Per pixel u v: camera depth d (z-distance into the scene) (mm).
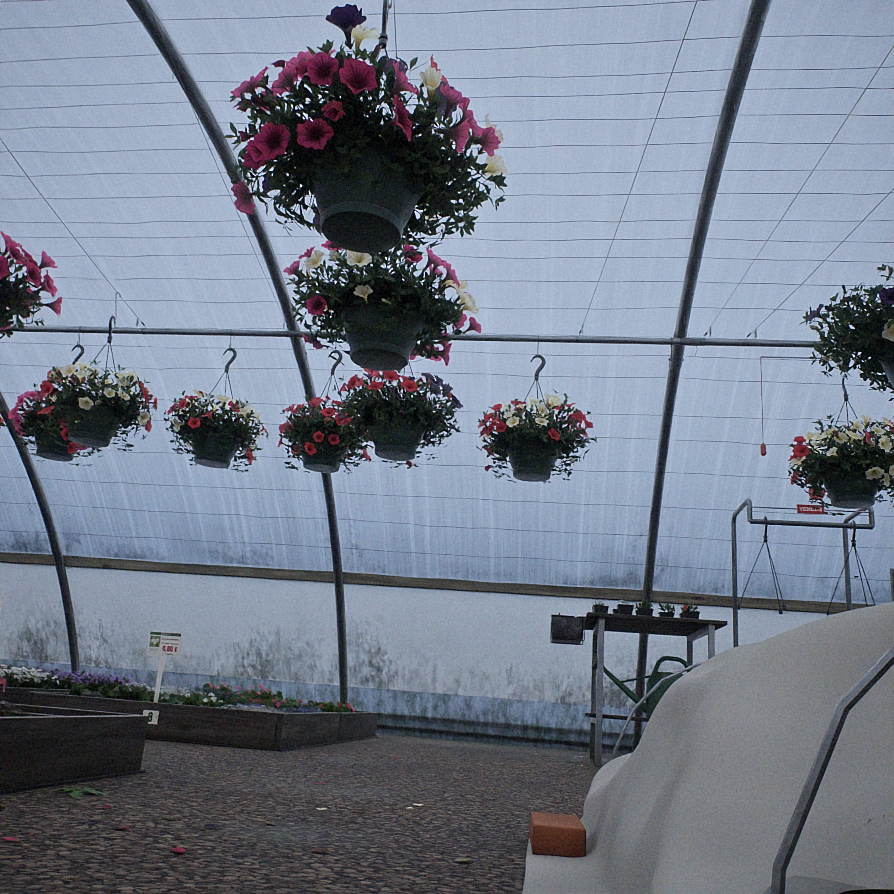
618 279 4050
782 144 3281
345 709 5034
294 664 5959
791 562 5150
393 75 1807
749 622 5371
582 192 3613
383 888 1169
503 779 3060
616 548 5289
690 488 4990
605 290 4113
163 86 3277
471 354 4554
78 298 4579
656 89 3080
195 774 2411
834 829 665
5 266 2626
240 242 4120
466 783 2794
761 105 3117
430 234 1912
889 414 4486
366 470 5241
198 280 4371
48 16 2956
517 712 5789
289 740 3684
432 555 5504
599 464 4974
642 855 968
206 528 5666
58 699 3729
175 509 5622
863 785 704
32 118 3509
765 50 2877
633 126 3261
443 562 5515
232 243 4129
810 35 2793
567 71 3027
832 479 3790
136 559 5869
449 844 1573
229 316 4561
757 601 5311
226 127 3475
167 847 1333
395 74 1688
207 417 4229
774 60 2914
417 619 5727
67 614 6056
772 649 985
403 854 1435
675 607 5417
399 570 5592
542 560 5401
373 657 5863
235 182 3686
